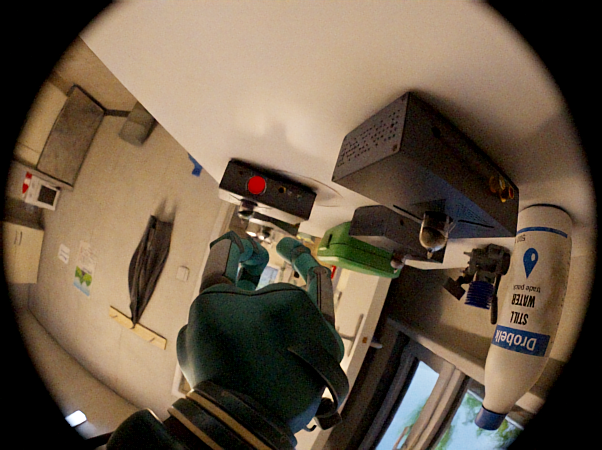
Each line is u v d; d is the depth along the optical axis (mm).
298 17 94
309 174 314
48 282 1793
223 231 1826
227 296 126
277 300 125
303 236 5719
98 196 1878
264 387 98
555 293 130
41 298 1775
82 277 1781
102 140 1962
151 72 162
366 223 347
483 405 159
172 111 232
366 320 791
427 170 121
